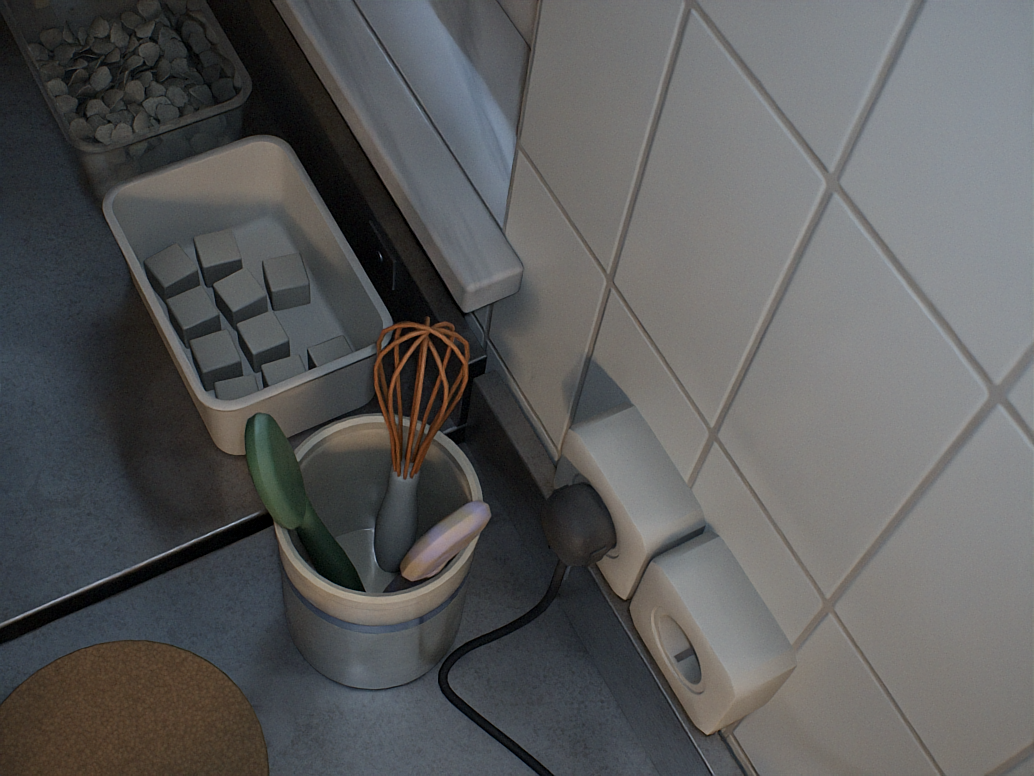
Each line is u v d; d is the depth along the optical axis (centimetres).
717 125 58.9
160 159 110.5
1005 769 58.4
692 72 59.0
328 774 90.4
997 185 45.3
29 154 111.2
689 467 74.6
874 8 47.3
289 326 105.8
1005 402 49.2
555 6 67.8
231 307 102.5
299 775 90.2
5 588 94.1
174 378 103.0
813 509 64.4
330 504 92.1
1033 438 48.6
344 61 90.3
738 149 58.2
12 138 111.7
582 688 94.9
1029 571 51.7
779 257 58.6
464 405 100.7
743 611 72.5
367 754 91.3
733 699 71.6
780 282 59.3
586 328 79.7
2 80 114.4
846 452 59.9
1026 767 57.0
